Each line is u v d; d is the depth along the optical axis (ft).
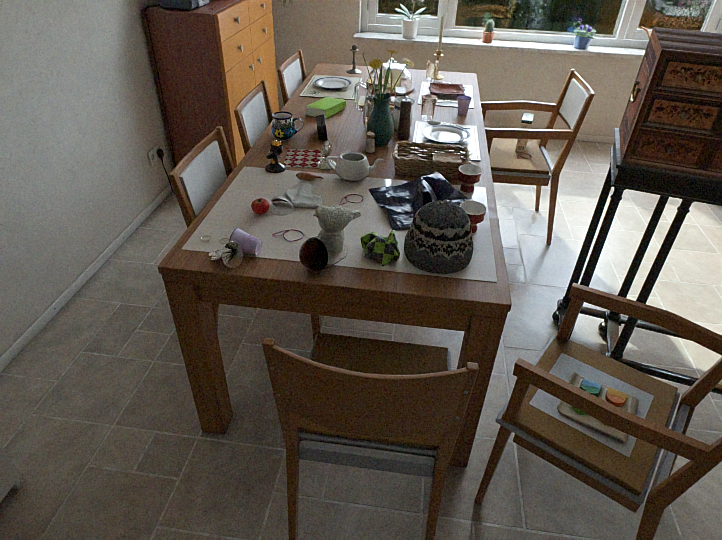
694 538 5.316
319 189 5.983
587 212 10.835
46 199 7.385
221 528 5.254
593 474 4.273
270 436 6.156
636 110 5.270
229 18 9.572
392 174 6.373
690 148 5.128
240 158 10.927
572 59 12.942
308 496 5.561
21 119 6.775
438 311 4.626
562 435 4.491
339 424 3.758
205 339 5.219
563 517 5.455
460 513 5.457
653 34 5.415
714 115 4.899
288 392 3.697
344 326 7.759
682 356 7.458
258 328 7.668
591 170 12.546
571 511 5.511
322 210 4.694
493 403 6.660
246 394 6.658
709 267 9.318
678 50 4.703
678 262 9.419
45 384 6.691
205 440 6.085
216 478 5.697
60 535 5.150
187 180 5.700
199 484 5.634
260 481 5.684
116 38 8.619
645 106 5.042
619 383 4.994
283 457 5.936
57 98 7.393
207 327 5.239
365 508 5.470
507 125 14.143
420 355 5.222
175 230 9.789
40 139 7.148
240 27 10.158
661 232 10.264
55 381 6.741
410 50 13.337
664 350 7.547
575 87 8.959
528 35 12.963
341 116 7.976
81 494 5.501
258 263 4.769
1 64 6.370
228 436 6.139
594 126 13.842
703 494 5.716
